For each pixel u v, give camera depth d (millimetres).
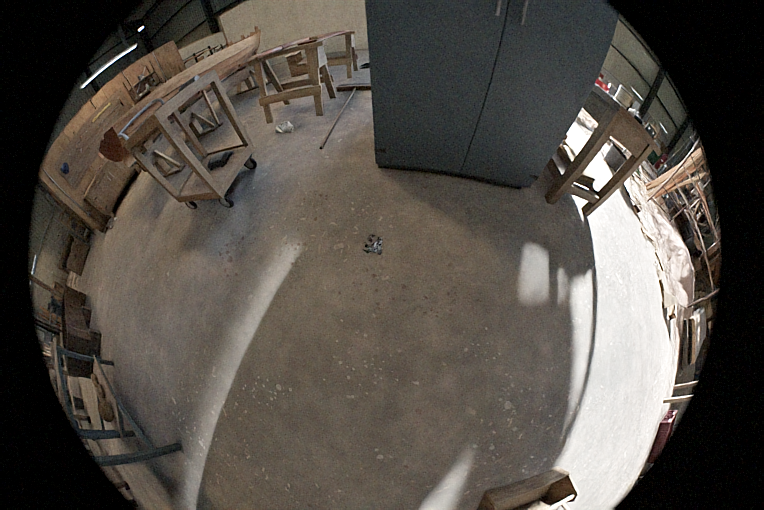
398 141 898
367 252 904
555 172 902
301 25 2515
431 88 609
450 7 272
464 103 636
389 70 563
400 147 931
